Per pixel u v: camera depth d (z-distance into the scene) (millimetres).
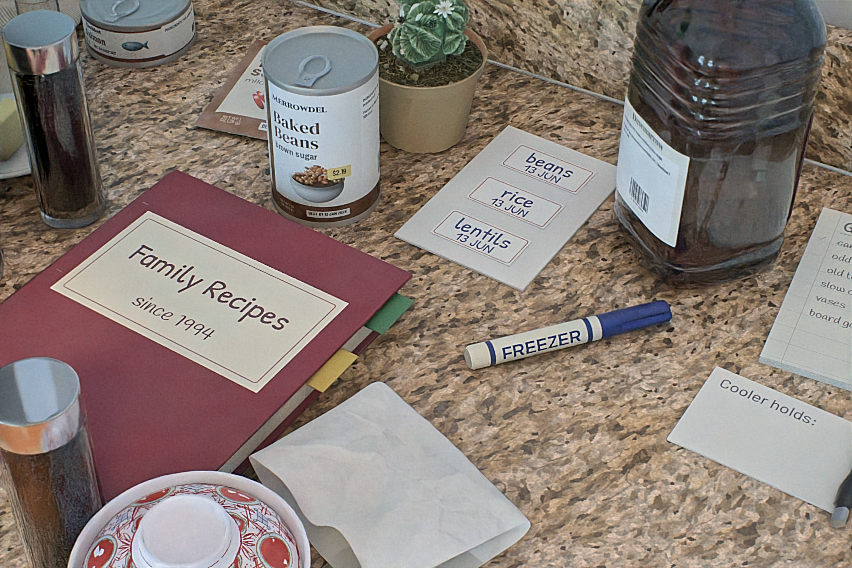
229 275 902
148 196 960
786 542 786
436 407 858
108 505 715
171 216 945
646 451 834
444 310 921
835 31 983
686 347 898
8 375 675
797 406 860
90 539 708
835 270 945
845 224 980
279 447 811
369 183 975
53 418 656
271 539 691
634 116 901
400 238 971
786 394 869
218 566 669
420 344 898
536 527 792
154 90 1099
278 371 841
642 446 837
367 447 812
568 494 810
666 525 794
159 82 1107
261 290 892
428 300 927
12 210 991
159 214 946
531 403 861
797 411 857
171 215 946
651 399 865
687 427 846
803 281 937
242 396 826
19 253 958
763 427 847
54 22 902
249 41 1150
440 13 973
